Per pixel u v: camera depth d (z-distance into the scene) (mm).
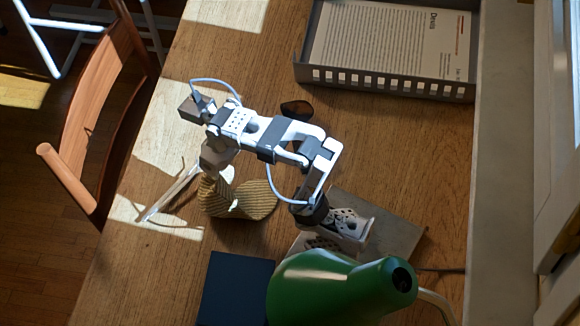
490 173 842
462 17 1359
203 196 1111
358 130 1234
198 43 1357
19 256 1962
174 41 1362
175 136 1239
